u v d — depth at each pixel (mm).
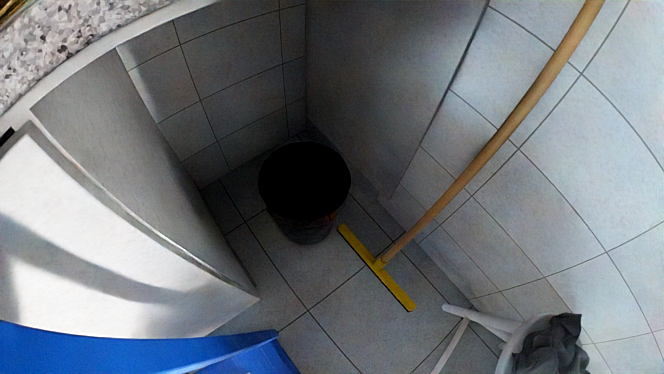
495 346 751
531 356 341
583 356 305
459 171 601
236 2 535
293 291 822
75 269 144
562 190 384
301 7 673
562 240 423
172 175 496
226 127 848
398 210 938
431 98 528
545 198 426
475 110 475
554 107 331
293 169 846
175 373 159
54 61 53
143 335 329
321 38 709
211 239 538
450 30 396
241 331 731
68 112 122
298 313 786
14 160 65
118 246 173
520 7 285
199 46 563
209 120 773
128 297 230
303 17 708
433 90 511
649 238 235
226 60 655
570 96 296
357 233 952
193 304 382
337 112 874
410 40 481
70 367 55
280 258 876
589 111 278
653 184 211
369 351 738
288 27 705
